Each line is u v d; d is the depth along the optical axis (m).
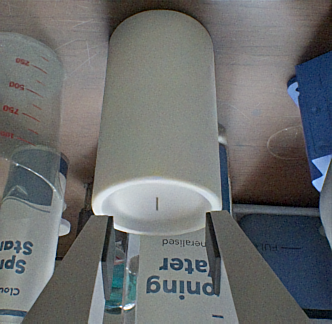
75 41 0.299
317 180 0.294
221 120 0.368
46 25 0.288
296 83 0.321
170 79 0.246
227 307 0.149
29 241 0.356
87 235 0.174
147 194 0.242
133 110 0.237
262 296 0.137
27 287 0.339
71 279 0.148
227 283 0.147
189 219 0.259
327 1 0.270
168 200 0.247
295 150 0.403
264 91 0.338
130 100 0.242
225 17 0.281
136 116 0.234
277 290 0.140
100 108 0.357
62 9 0.277
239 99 0.346
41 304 0.137
